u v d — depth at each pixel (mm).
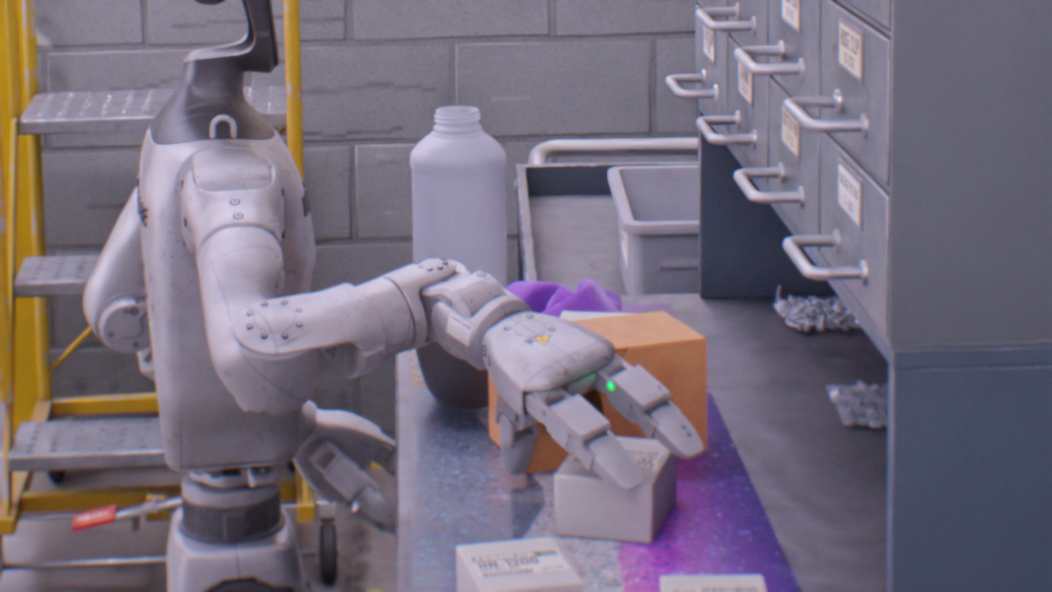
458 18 4432
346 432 2190
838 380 1909
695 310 2136
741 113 1865
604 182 3042
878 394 1844
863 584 1469
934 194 1300
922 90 1291
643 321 1771
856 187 1385
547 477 1678
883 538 1548
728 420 1808
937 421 1318
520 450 1650
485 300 1639
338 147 4460
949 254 1305
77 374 4507
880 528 1567
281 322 1612
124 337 2073
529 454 1658
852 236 1409
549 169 3040
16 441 3776
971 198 1301
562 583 1373
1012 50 1290
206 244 1705
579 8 4435
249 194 1744
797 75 1595
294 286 1857
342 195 4473
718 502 1619
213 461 1888
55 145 4443
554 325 1607
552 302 2065
